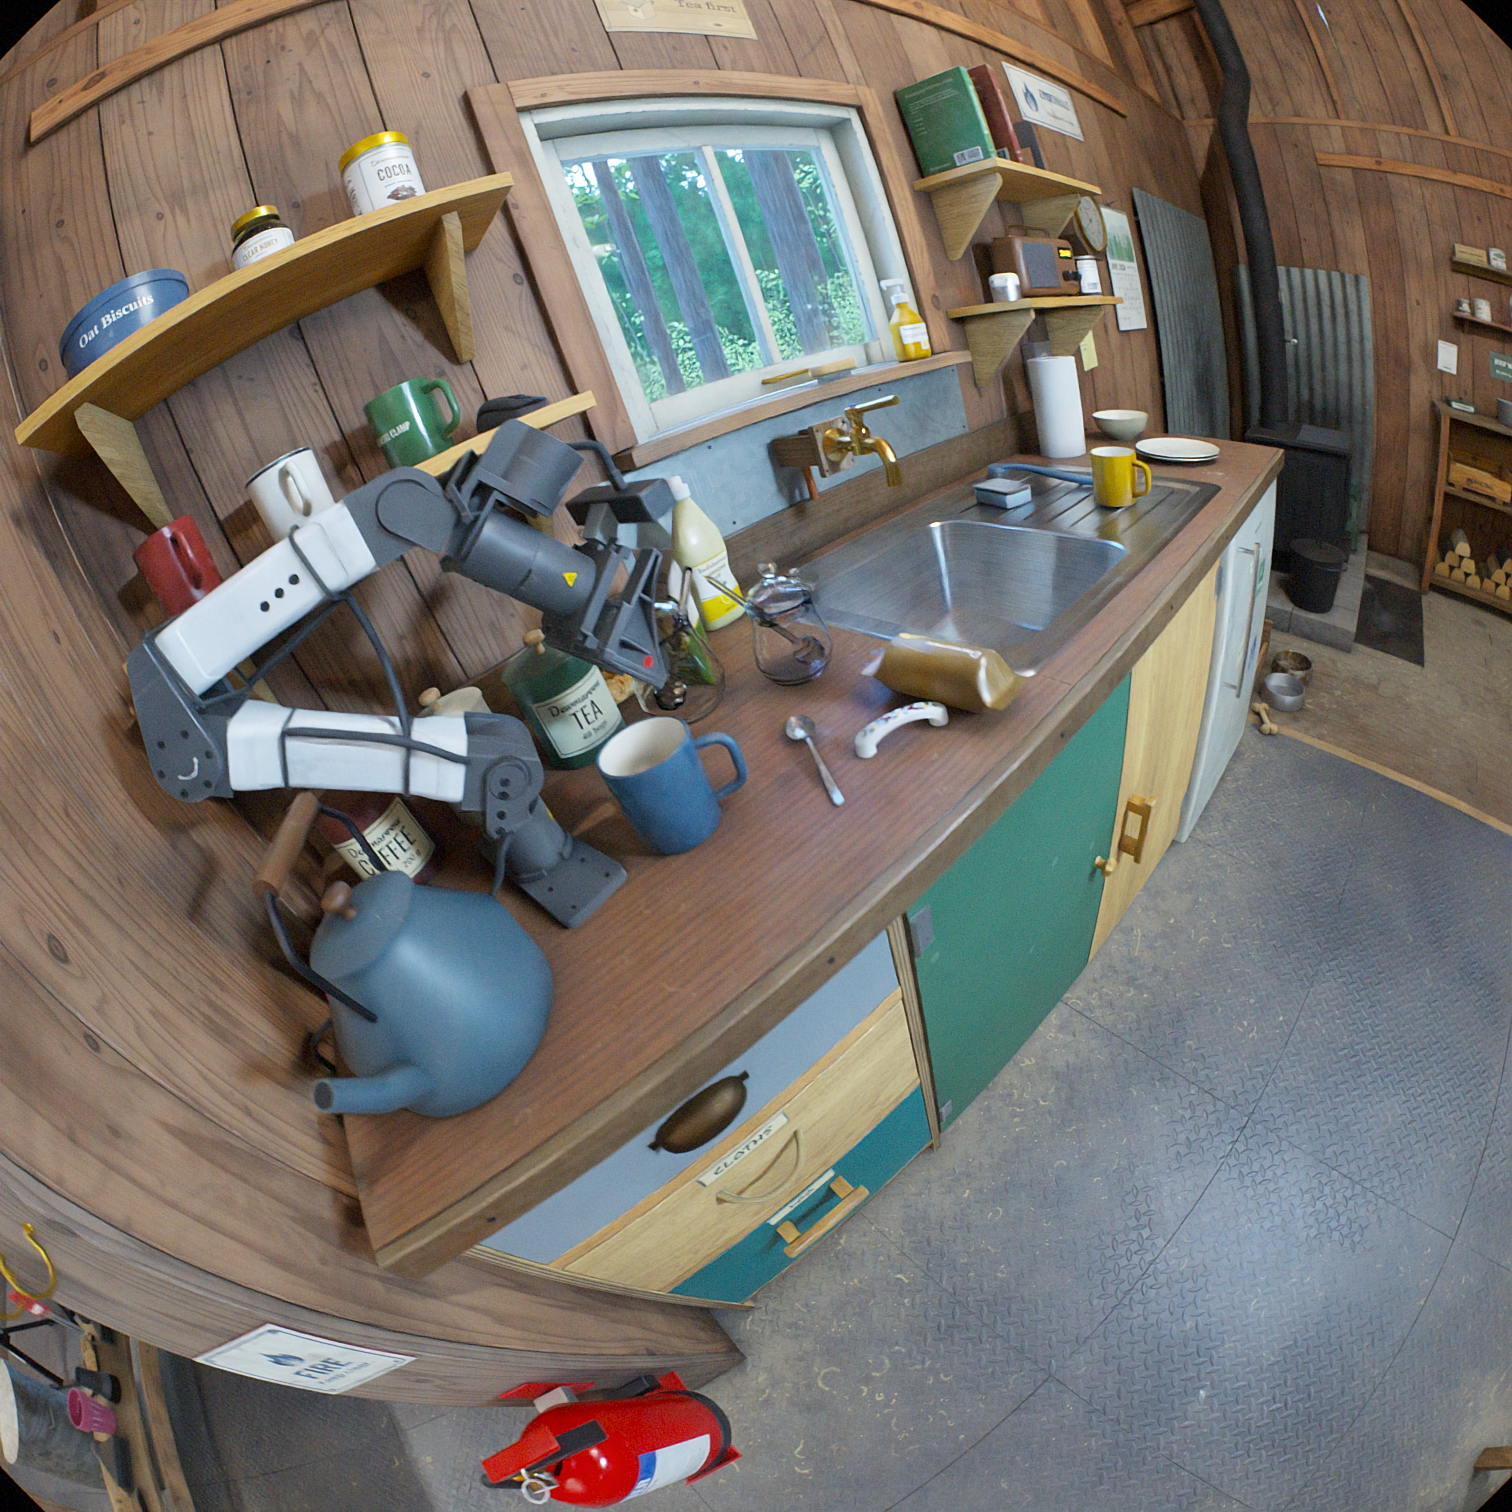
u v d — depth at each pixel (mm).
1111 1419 458
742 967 397
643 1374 501
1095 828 785
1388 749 1219
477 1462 550
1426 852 942
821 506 991
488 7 318
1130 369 1521
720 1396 676
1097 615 610
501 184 389
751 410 785
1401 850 990
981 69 591
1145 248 1388
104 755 343
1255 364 2012
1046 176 757
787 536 973
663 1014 383
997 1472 449
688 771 472
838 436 828
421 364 568
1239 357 2075
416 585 688
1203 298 1710
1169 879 1255
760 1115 513
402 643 690
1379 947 864
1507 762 932
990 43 713
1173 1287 605
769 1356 729
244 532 514
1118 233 1250
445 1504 447
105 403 283
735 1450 438
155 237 267
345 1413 598
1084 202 1043
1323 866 1083
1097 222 1100
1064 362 1017
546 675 594
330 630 625
